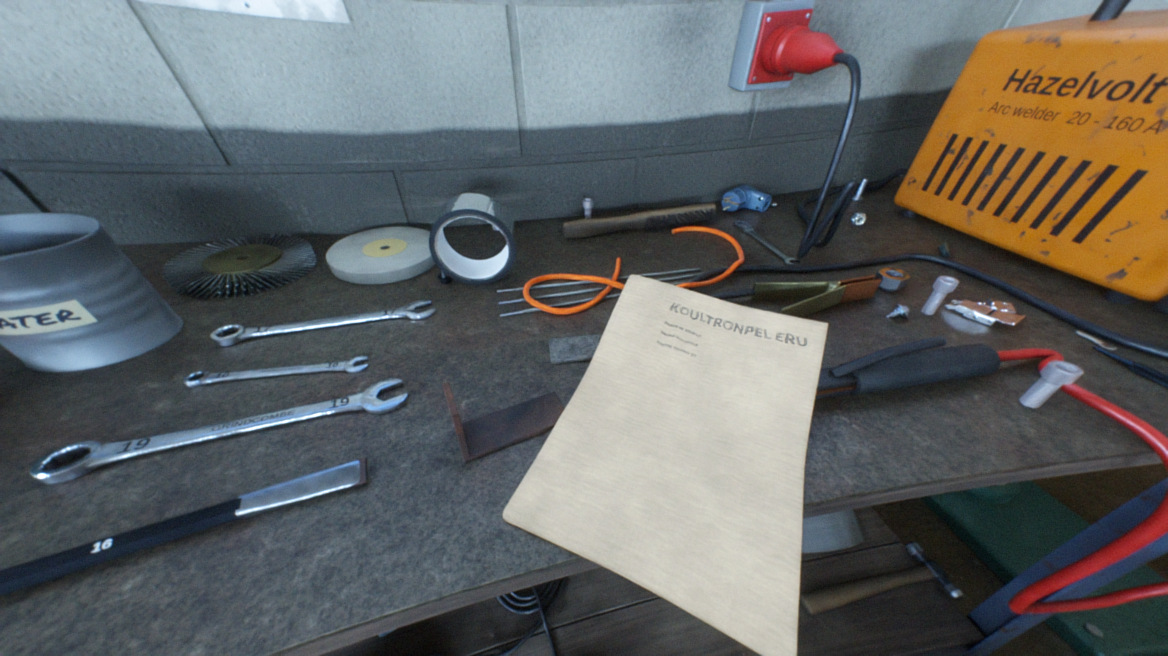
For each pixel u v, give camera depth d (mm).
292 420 410
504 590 327
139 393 447
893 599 996
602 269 643
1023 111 614
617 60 671
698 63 702
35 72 567
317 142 646
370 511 345
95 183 631
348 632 302
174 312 531
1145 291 541
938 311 557
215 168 645
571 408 413
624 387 432
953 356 444
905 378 432
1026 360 488
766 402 409
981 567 1219
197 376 460
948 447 397
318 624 290
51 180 623
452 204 558
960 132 679
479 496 352
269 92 605
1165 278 529
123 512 354
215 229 686
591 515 335
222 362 480
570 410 411
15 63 561
